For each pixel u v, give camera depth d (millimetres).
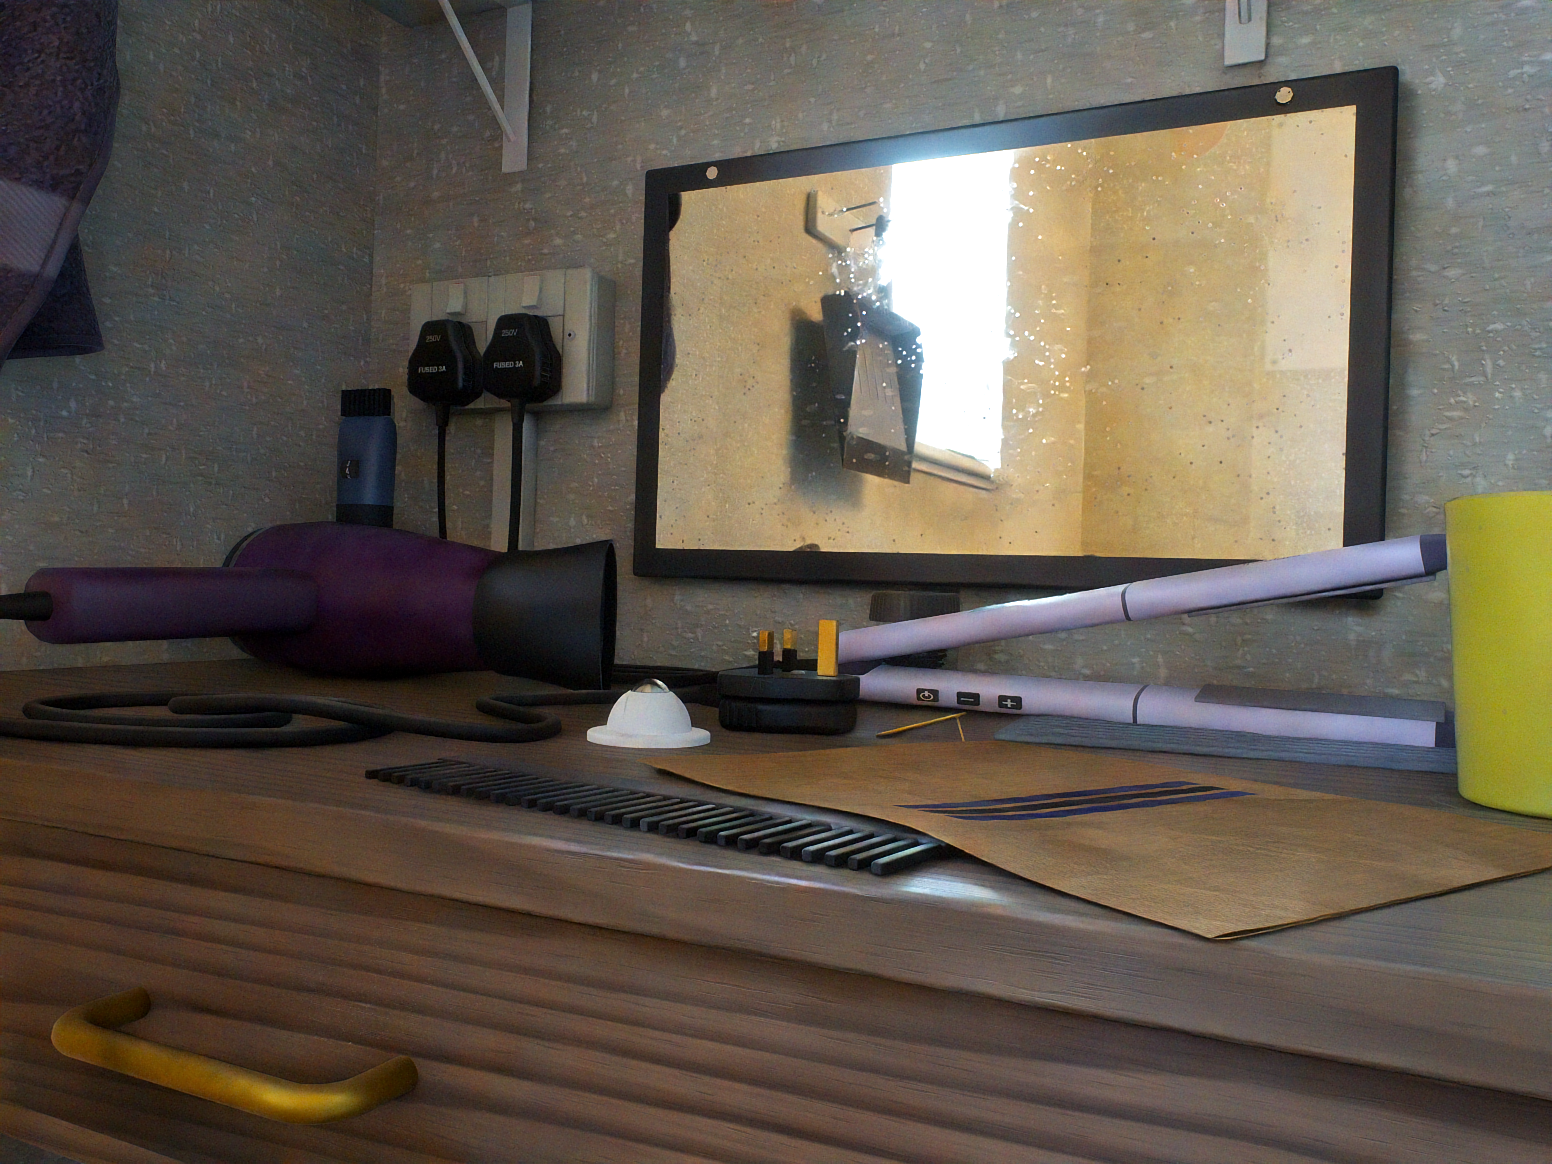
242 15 789
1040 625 550
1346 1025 206
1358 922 229
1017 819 306
